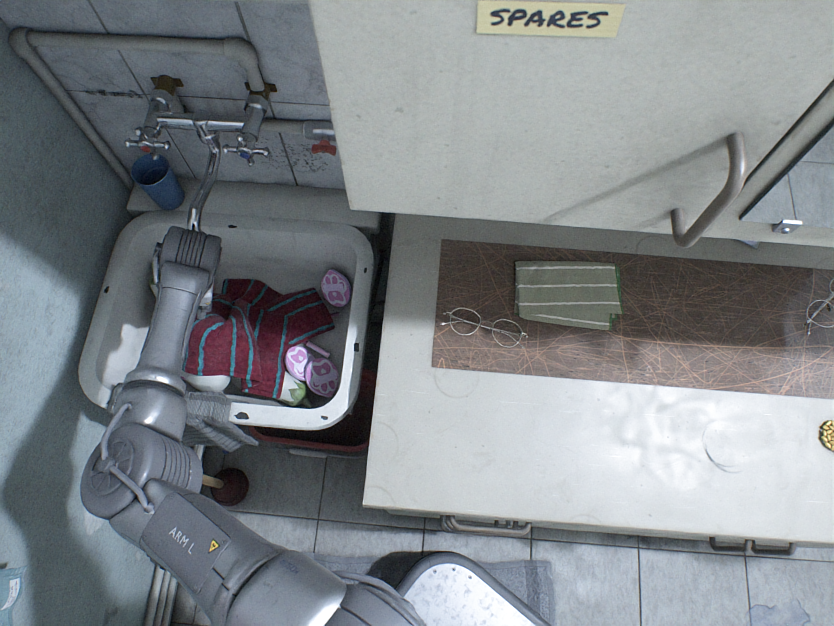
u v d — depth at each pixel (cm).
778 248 104.3
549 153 42.2
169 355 70.7
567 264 101.7
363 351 107.1
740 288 101.4
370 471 90.6
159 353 70.3
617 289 100.7
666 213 48.1
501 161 43.6
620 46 32.7
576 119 38.6
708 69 33.6
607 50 33.1
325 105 96.1
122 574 132.4
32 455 98.7
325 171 113.5
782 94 34.8
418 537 168.9
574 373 96.0
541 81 35.8
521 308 98.4
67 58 90.2
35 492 100.1
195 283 76.9
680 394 94.8
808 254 103.9
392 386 95.4
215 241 80.7
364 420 180.8
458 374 96.1
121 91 96.5
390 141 42.5
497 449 91.7
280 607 44.1
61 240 102.3
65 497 108.9
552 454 91.4
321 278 127.9
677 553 166.9
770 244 104.6
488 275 102.4
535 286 100.6
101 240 114.7
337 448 155.1
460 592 139.2
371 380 164.8
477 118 39.4
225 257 124.9
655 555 166.8
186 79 92.7
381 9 31.9
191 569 51.8
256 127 88.9
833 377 95.5
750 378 95.5
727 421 93.1
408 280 102.3
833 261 103.4
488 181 46.1
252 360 110.6
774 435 92.3
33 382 97.7
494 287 101.6
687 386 95.1
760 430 92.6
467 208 50.1
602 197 46.8
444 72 35.8
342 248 117.3
